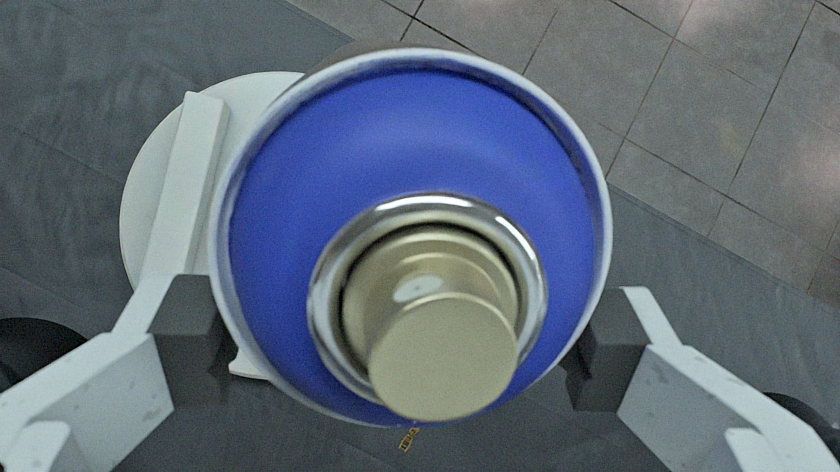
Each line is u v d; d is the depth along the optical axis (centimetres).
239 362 41.2
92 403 7.9
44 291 42.0
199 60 44.6
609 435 46.1
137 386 8.6
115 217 42.9
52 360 38.0
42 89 43.1
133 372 8.4
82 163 43.0
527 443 45.2
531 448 45.2
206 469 42.3
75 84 43.4
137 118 43.7
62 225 42.5
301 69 45.5
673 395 8.9
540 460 45.2
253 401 43.1
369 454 43.7
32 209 42.3
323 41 45.9
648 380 9.3
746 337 48.1
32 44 43.2
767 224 139.6
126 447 8.8
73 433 7.7
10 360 34.8
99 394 7.9
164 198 39.0
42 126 42.8
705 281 48.1
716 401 8.2
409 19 133.1
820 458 7.4
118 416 8.4
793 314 48.8
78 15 43.8
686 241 48.2
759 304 48.5
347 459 43.5
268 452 42.9
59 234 42.4
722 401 8.2
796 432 7.7
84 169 43.0
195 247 40.6
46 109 43.0
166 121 41.9
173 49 44.4
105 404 8.1
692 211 137.6
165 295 9.3
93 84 43.5
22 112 42.8
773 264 139.0
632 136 137.3
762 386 47.9
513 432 45.2
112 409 8.2
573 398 10.1
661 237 47.9
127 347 8.2
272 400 43.2
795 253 139.9
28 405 7.2
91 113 43.3
